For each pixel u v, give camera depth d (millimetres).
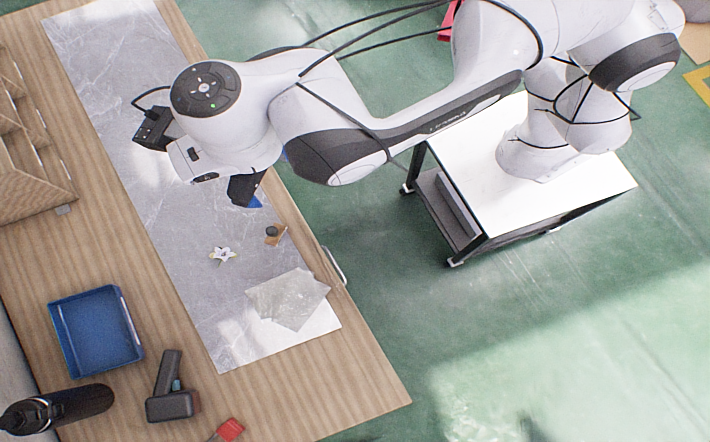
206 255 1189
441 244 1969
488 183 1319
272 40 2214
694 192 1991
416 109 551
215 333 1144
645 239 1950
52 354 1146
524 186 1314
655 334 1863
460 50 576
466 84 555
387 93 2135
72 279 1187
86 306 1167
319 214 2013
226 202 1220
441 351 1870
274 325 1145
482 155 1338
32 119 1281
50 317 1167
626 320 1878
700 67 2122
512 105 1371
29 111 1287
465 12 575
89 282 1184
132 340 1145
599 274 1923
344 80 566
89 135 1277
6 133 1153
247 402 1108
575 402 1813
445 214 1772
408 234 1983
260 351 1131
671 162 2024
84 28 1352
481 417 1810
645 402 1806
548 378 1836
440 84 2138
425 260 1955
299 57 553
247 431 1093
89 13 1363
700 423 1784
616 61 648
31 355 1147
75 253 1203
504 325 1887
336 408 1100
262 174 742
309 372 1120
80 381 1130
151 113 706
